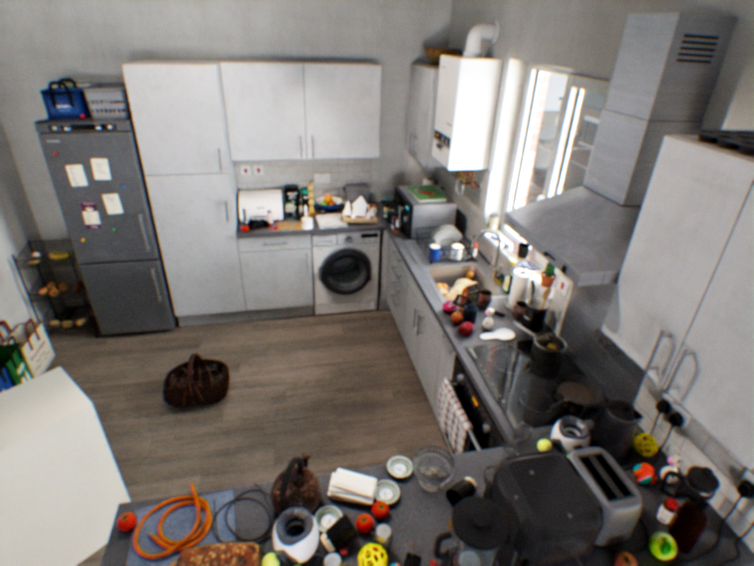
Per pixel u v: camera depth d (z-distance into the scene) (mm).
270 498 1608
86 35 3274
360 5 3552
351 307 4293
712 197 1210
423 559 1438
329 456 2876
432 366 2993
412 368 3654
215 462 2802
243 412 3176
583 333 2311
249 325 4094
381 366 3663
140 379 3425
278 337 3953
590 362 2271
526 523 1245
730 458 1547
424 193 3664
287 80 3412
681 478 1560
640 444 1875
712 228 1218
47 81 3361
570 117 2512
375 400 3326
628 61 1592
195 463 2789
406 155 4230
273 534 1379
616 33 1941
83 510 2155
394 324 4187
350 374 3565
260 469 2771
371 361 3713
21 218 3616
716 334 1228
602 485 1510
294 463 1476
